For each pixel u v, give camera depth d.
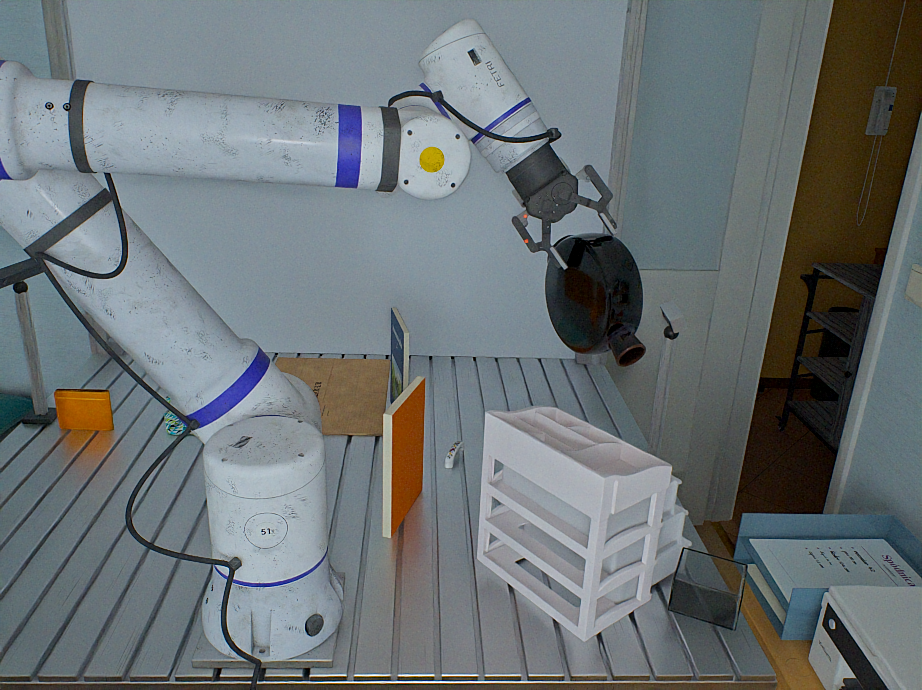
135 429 1.661
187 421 1.105
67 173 0.994
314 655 1.057
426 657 1.081
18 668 1.034
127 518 1.028
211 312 1.124
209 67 1.826
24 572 1.215
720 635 1.148
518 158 1.068
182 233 1.965
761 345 2.772
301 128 0.885
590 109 1.896
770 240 2.620
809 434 3.760
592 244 1.093
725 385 2.774
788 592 1.485
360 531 1.351
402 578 1.238
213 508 1.005
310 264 2.008
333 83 1.850
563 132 1.914
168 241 1.971
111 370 1.941
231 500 0.978
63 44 1.758
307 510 1.014
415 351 2.108
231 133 0.869
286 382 1.186
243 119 0.872
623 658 1.094
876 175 3.871
